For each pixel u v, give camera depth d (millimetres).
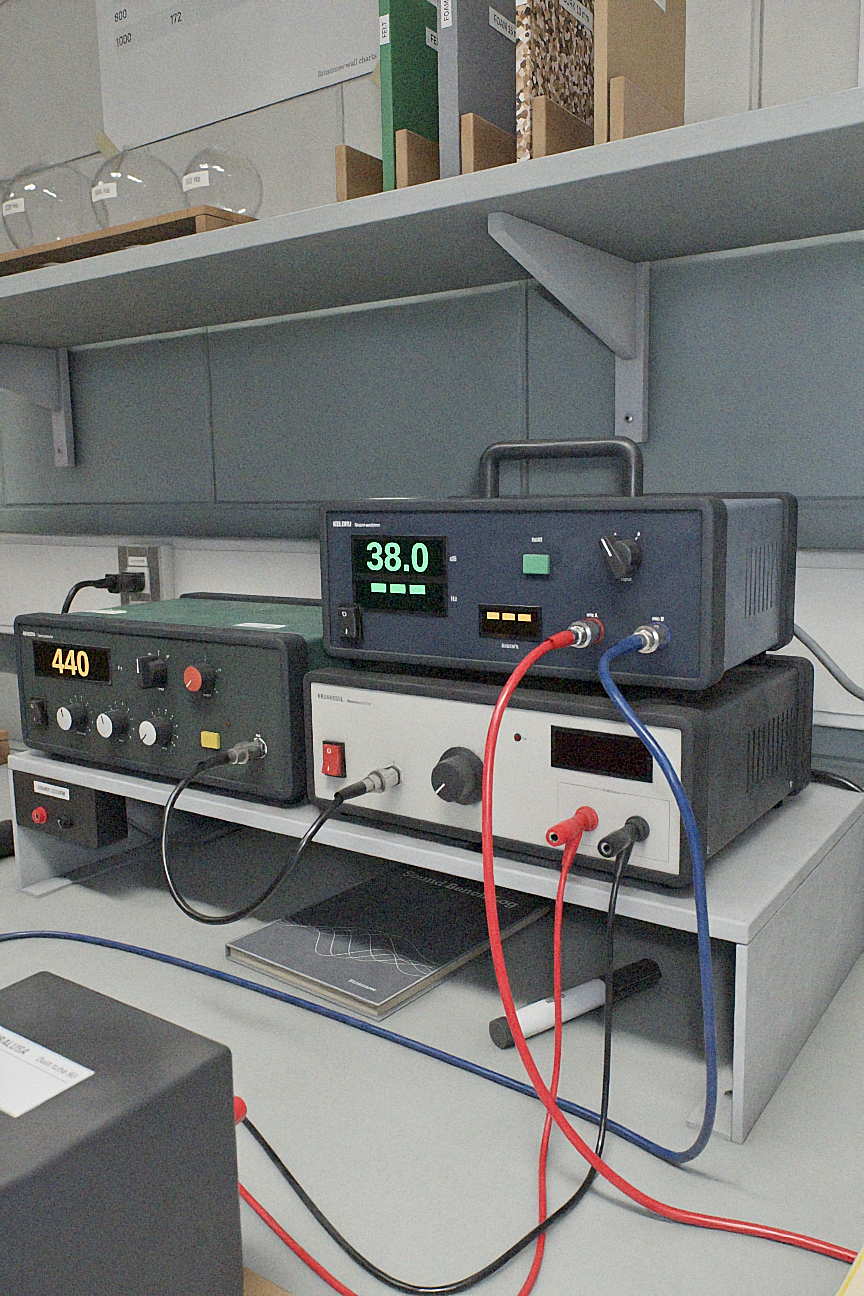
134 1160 334
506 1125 550
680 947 755
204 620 813
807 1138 534
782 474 806
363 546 647
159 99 1133
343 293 937
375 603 648
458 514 608
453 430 974
